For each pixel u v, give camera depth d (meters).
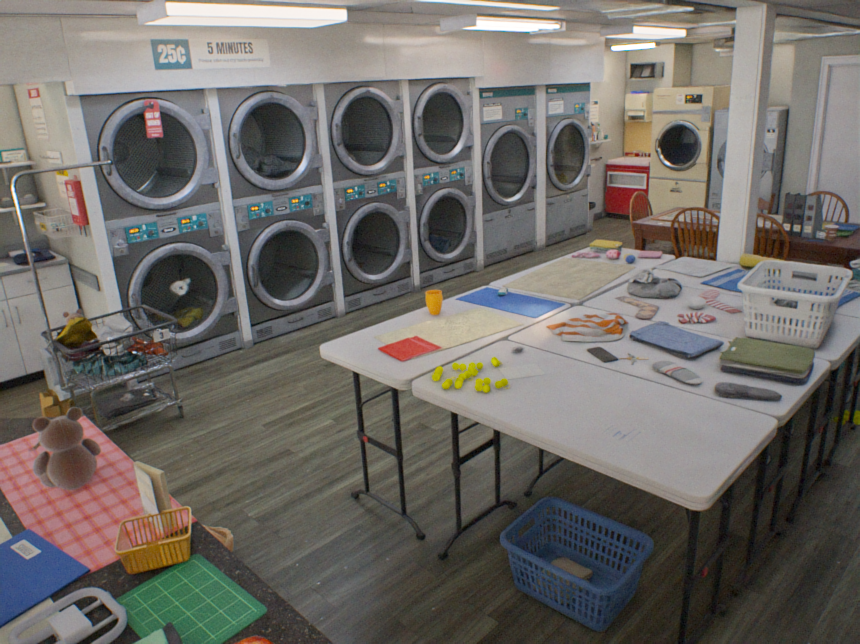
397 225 6.333
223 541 2.901
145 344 4.081
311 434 3.997
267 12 3.872
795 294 2.661
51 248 5.293
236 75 4.762
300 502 3.331
